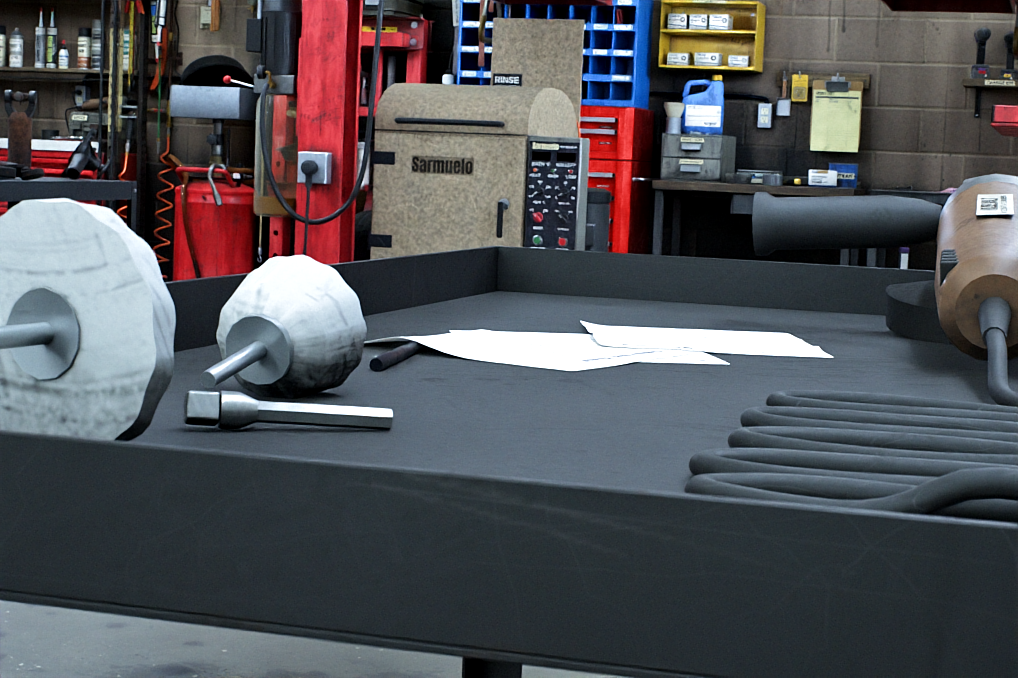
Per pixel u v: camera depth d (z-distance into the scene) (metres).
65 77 9.694
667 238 8.842
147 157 9.593
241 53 9.398
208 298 0.845
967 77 8.391
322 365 0.668
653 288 1.250
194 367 0.760
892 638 0.326
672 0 8.511
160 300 0.507
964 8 7.616
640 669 0.340
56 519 0.372
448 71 8.774
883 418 0.643
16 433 0.374
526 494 0.344
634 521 0.338
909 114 8.475
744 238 8.737
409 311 1.080
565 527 0.342
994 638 0.321
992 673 0.322
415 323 1.004
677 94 8.752
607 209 7.787
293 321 0.662
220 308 0.858
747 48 8.658
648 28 8.615
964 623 0.323
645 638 0.339
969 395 0.778
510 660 0.347
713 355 0.900
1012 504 0.481
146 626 3.696
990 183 1.008
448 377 0.763
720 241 8.771
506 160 7.196
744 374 0.821
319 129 7.178
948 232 0.945
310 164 7.074
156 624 3.715
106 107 9.407
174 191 9.564
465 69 8.777
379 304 1.060
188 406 0.587
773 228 1.065
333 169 7.174
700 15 8.539
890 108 8.500
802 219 1.060
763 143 8.677
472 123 7.180
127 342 0.508
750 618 0.333
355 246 7.481
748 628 0.334
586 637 0.342
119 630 3.657
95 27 9.402
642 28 8.494
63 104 9.709
